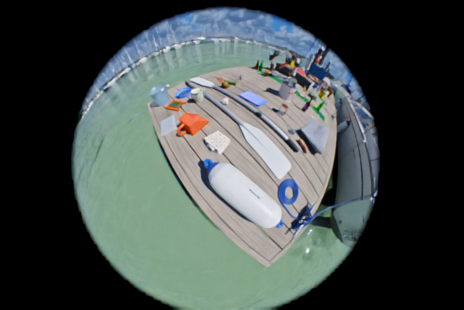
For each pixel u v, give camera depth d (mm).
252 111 708
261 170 564
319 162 595
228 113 669
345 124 807
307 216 408
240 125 642
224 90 769
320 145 539
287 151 619
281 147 620
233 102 752
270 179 547
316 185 530
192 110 712
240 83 891
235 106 732
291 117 738
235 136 632
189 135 631
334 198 845
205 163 477
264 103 759
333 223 726
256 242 420
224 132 640
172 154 583
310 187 526
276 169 554
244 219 472
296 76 1065
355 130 552
